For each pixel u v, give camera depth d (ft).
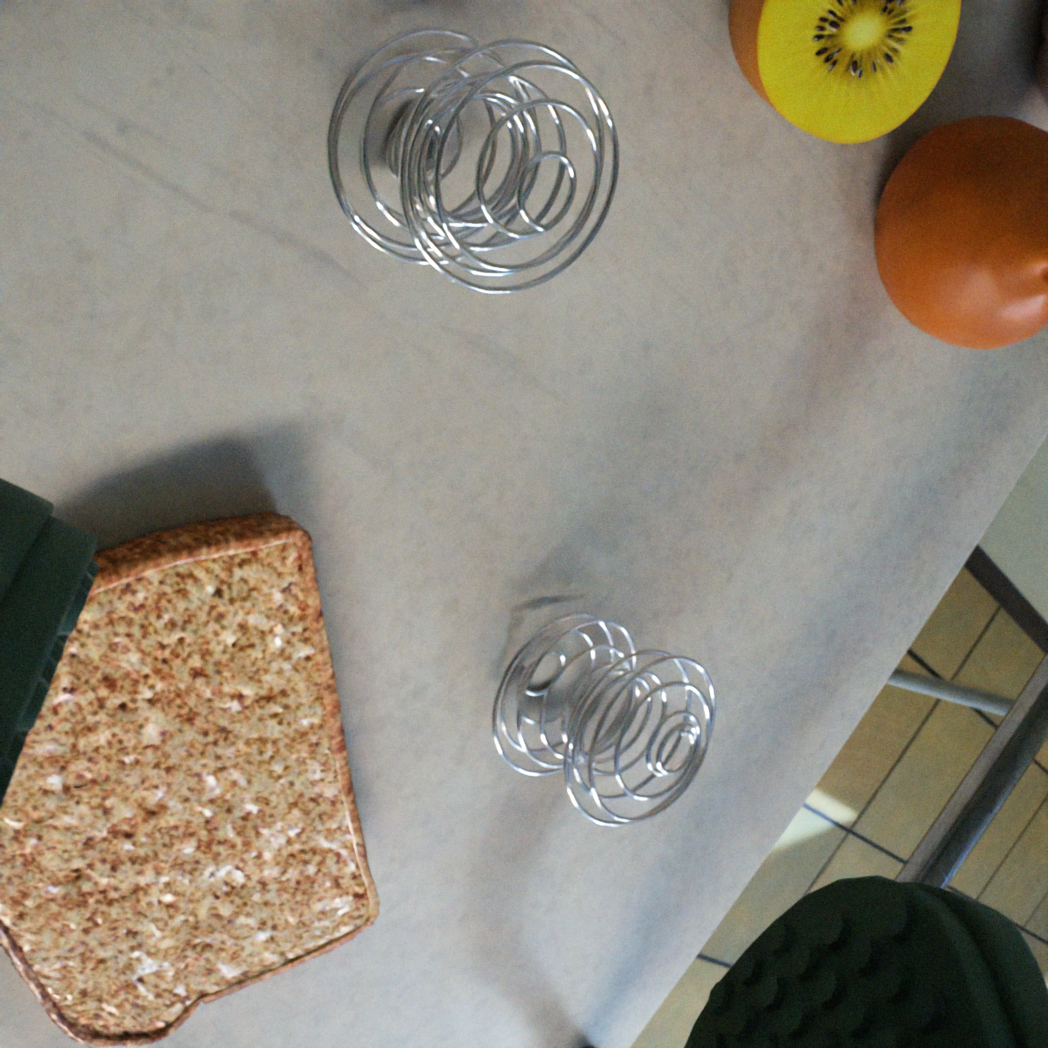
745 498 1.189
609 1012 1.392
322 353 0.900
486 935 1.230
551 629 1.119
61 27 0.722
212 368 0.860
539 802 1.196
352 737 1.047
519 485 1.040
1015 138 1.041
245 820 0.966
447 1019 1.249
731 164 1.030
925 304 1.088
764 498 1.203
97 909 0.929
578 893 1.280
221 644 0.899
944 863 1.224
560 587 1.106
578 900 1.284
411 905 1.159
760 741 1.344
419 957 1.192
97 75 0.744
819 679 1.359
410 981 1.198
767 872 7.384
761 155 1.043
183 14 0.757
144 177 0.785
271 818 0.976
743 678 1.288
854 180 1.111
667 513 1.141
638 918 1.351
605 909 1.314
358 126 0.848
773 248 1.090
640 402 1.075
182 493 0.883
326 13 0.805
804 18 0.891
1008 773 1.221
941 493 1.353
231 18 0.774
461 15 0.855
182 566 0.861
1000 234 1.027
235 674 0.913
